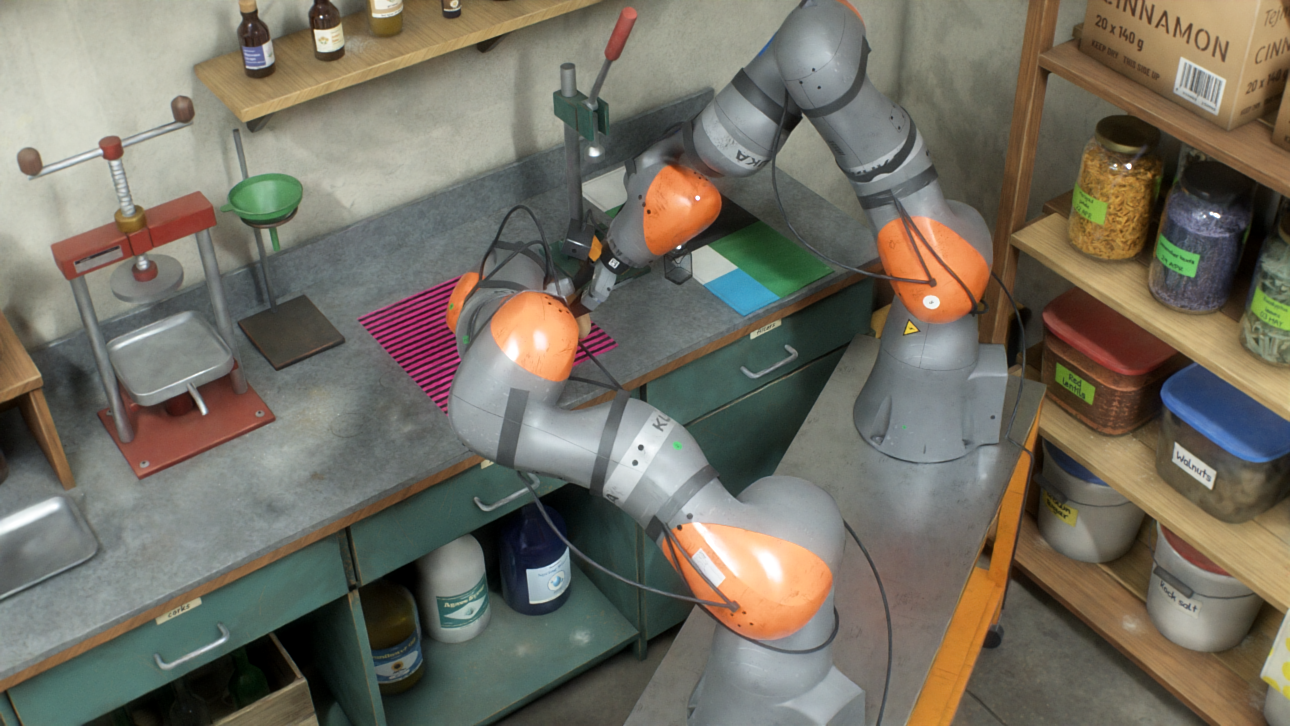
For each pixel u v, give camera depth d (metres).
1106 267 2.828
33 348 2.595
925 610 2.378
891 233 2.391
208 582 2.314
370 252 2.920
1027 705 3.128
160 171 2.574
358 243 2.891
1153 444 3.020
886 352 2.600
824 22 2.239
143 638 2.322
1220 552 2.788
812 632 2.054
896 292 2.449
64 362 2.635
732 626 1.927
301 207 2.789
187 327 2.560
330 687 3.043
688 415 2.855
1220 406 2.807
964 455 2.651
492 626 3.192
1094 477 3.121
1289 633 2.694
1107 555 3.282
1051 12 2.626
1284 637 2.708
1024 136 2.777
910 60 3.567
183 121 2.270
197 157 2.604
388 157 2.849
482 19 2.604
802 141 3.535
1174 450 2.862
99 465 2.495
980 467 2.627
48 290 2.562
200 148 2.598
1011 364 3.698
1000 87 3.353
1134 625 3.159
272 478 2.465
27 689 2.234
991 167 3.481
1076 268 2.827
